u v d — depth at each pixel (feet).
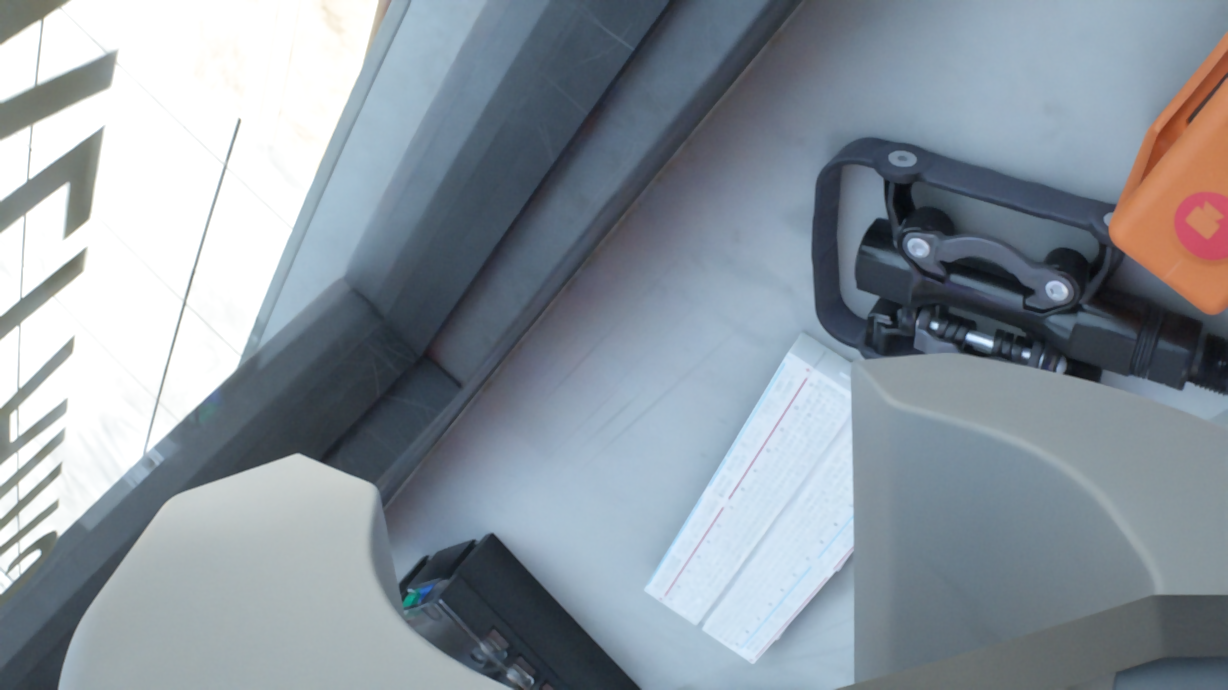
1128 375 0.967
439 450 1.745
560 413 1.530
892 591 0.390
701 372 1.343
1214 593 0.223
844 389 1.193
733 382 1.325
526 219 1.083
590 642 1.848
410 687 0.226
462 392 1.320
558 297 1.396
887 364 0.427
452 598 1.739
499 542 1.810
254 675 0.235
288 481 0.374
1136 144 0.902
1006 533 0.321
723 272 1.232
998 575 0.329
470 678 0.227
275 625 0.255
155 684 0.235
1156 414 0.316
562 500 1.653
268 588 0.276
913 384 0.388
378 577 0.275
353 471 1.200
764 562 1.439
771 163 1.114
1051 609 0.302
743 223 1.177
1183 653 0.197
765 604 1.495
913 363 0.424
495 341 1.221
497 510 1.762
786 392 1.245
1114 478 0.275
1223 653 0.195
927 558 0.364
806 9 0.992
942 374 0.400
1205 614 0.208
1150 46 0.846
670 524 1.553
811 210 1.123
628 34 0.865
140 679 0.238
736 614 1.545
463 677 0.227
